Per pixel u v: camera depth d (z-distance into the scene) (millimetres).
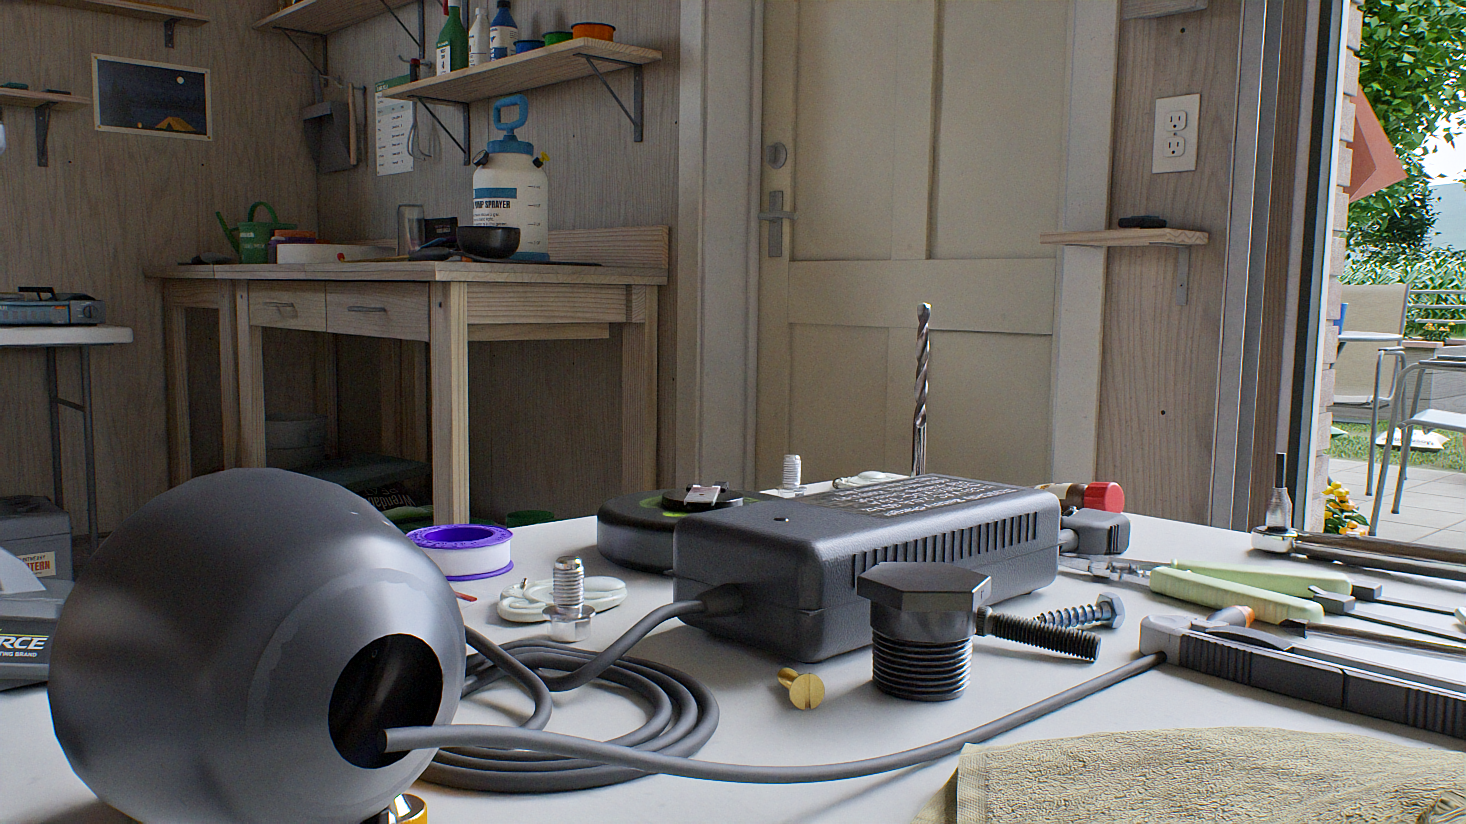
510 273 2379
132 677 191
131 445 3791
